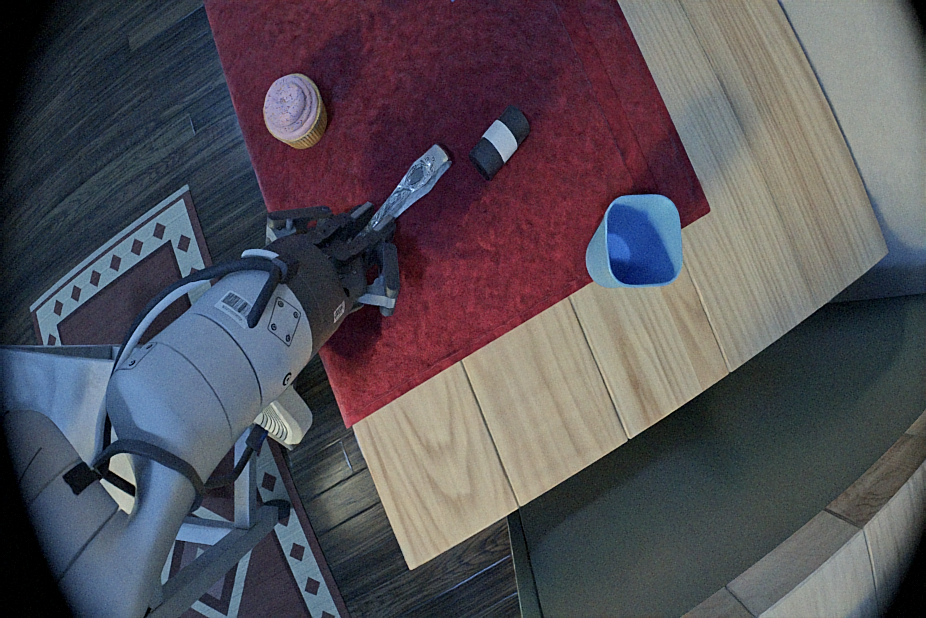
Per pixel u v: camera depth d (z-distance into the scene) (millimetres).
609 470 529
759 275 450
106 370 569
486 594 1071
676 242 352
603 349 444
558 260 447
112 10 1200
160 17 1195
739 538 299
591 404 440
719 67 469
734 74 468
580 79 462
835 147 462
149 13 1197
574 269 446
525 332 445
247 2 470
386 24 467
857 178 459
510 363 443
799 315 447
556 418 439
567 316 447
